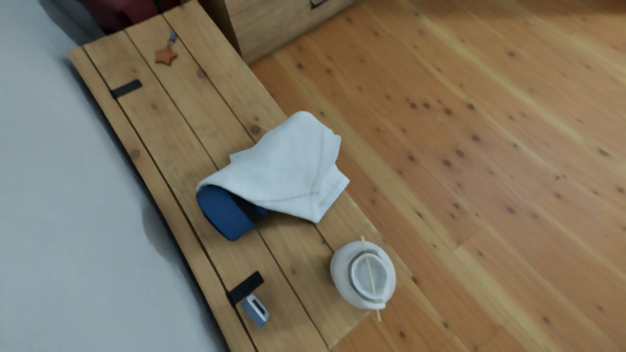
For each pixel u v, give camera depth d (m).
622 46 1.246
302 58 1.260
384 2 1.374
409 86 1.200
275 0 1.029
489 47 1.266
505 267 0.937
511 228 0.982
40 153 0.390
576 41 1.263
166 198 0.563
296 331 0.477
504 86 1.192
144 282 0.403
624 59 1.223
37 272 0.276
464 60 1.244
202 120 0.629
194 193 0.566
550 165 1.065
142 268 0.419
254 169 0.442
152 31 0.720
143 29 0.722
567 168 1.060
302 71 1.234
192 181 0.576
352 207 0.554
